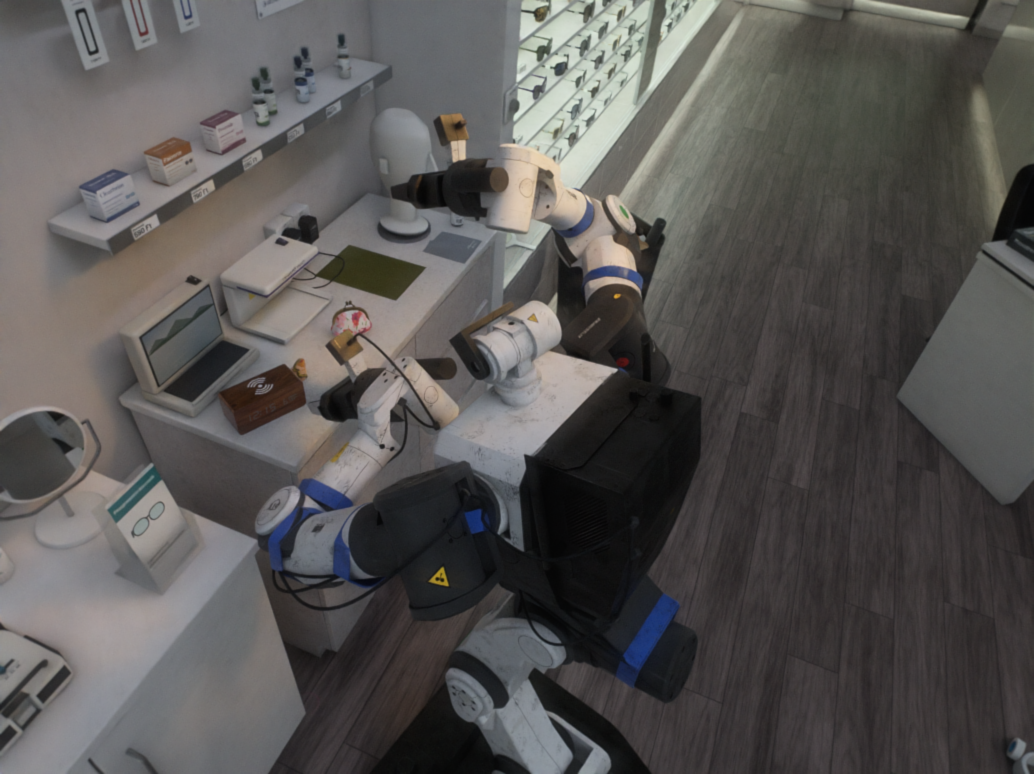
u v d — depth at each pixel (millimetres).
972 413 2698
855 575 2377
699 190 4271
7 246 1192
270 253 1655
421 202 1168
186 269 1594
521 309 901
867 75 5947
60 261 1293
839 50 6373
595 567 881
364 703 1966
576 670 2075
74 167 1262
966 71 6195
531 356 903
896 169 4670
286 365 1506
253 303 1685
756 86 5586
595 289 1139
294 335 1670
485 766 1711
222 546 1316
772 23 6826
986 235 4113
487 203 1055
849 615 2267
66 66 1191
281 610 1928
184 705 1294
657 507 866
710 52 5656
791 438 2819
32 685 1050
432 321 1871
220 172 1410
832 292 3582
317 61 1796
